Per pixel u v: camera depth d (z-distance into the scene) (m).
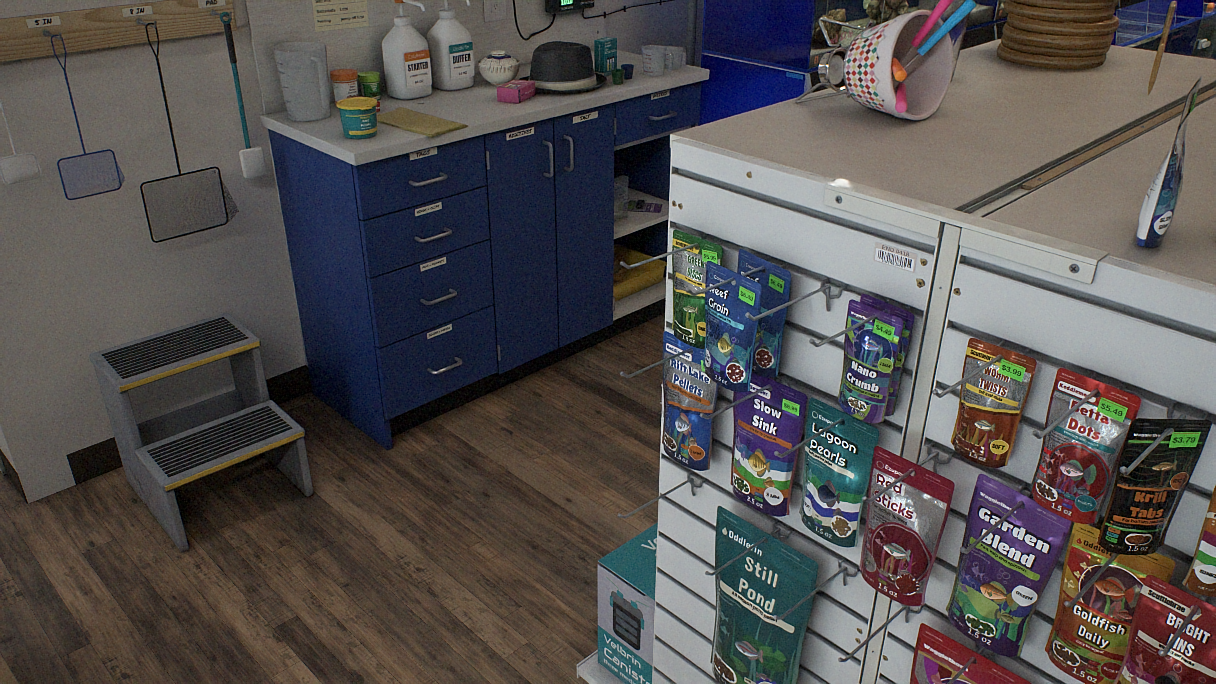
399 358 2.659
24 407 2.462
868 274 1.085
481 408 2.974
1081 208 1.016
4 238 2.295
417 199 2.516
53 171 2.319
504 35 3.092
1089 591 0.979
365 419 2.814
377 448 2.782
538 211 2.835
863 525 1.216
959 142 1.229
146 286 2.575
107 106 2.353
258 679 2.028
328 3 2.641
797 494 1.284
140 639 2.127
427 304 2.624
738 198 1.188
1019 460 1.023
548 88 2.832
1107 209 1.013
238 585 2.279
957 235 0.988
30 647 2.106
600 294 3.160
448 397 2.936
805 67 2.946
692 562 1.503
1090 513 0.952
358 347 2.684
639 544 1.815
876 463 1.087
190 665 2.061
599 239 3.064
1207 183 1.088
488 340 2.874
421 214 2.541
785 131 1.273
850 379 1.093
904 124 1.303
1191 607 0.938
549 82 2.828
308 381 3.040
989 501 1.035
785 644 1.330
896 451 1.139
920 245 1.039
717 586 1.410
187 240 2.610
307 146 2.505
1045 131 1.274
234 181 2.646
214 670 2.049
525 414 2.944
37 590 2.263
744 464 1.280
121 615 2.192
